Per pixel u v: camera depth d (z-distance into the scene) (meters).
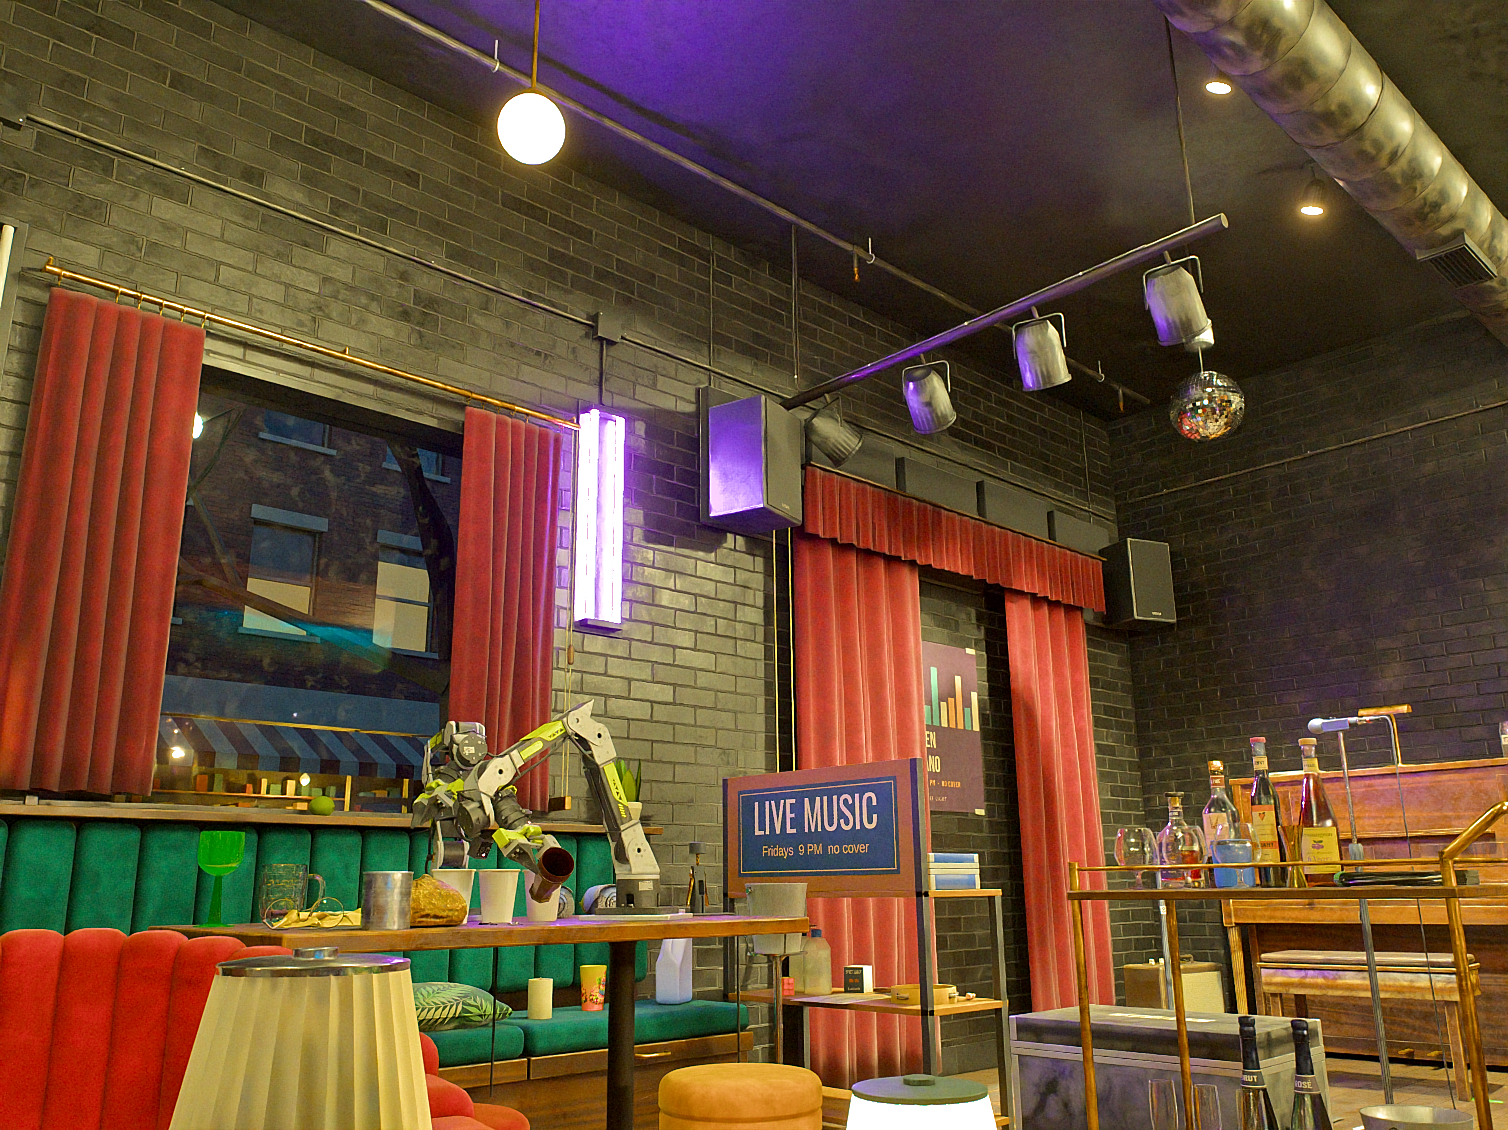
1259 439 6.599
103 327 3.247
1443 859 2.037
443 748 2.889
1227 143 4.571
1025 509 6.406
